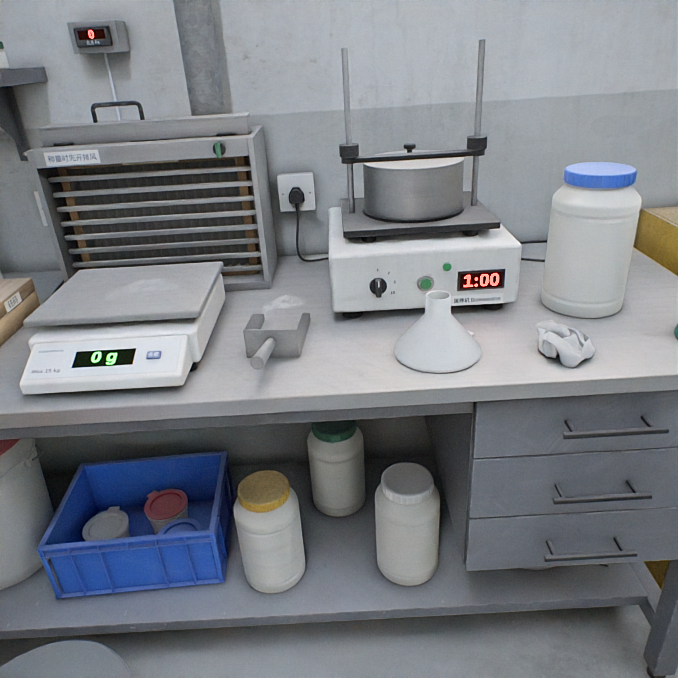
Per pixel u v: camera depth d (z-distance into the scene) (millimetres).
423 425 1749
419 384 895
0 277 1343
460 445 1082
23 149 1356
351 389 893
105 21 1182
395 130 1357
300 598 1323
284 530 1267
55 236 1224
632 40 1280
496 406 936
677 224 1321
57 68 1283
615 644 1377
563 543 1081
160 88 1306
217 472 1573
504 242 1057
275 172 1396
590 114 1349
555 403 936
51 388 901
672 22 1265
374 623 1463
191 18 1137
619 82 1319
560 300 1080
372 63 1291
